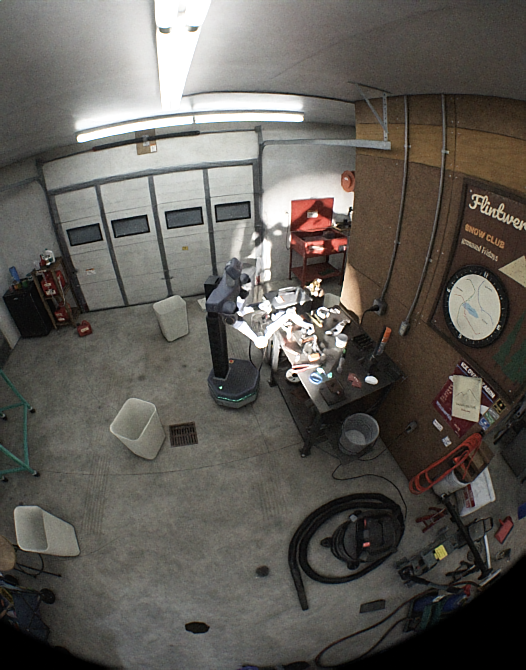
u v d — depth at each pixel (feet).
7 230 10.272
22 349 10.237
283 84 4.179
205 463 5.917
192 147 10.813
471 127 2.362
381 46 1.742
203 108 6.815
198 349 10.327
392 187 4.778
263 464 5.758
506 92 1.281
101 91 3.337
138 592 2.159
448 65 1.537
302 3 1.222
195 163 11.021
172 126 10.193
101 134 6.971
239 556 3.331
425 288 4.298
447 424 3.386
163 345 10.645
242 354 9.894
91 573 2.383
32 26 0.919
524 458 2.052
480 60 1.011
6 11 0.576
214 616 1.653
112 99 4.041
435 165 3.447
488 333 2.659
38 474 4.769
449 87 2.230
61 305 12.028
